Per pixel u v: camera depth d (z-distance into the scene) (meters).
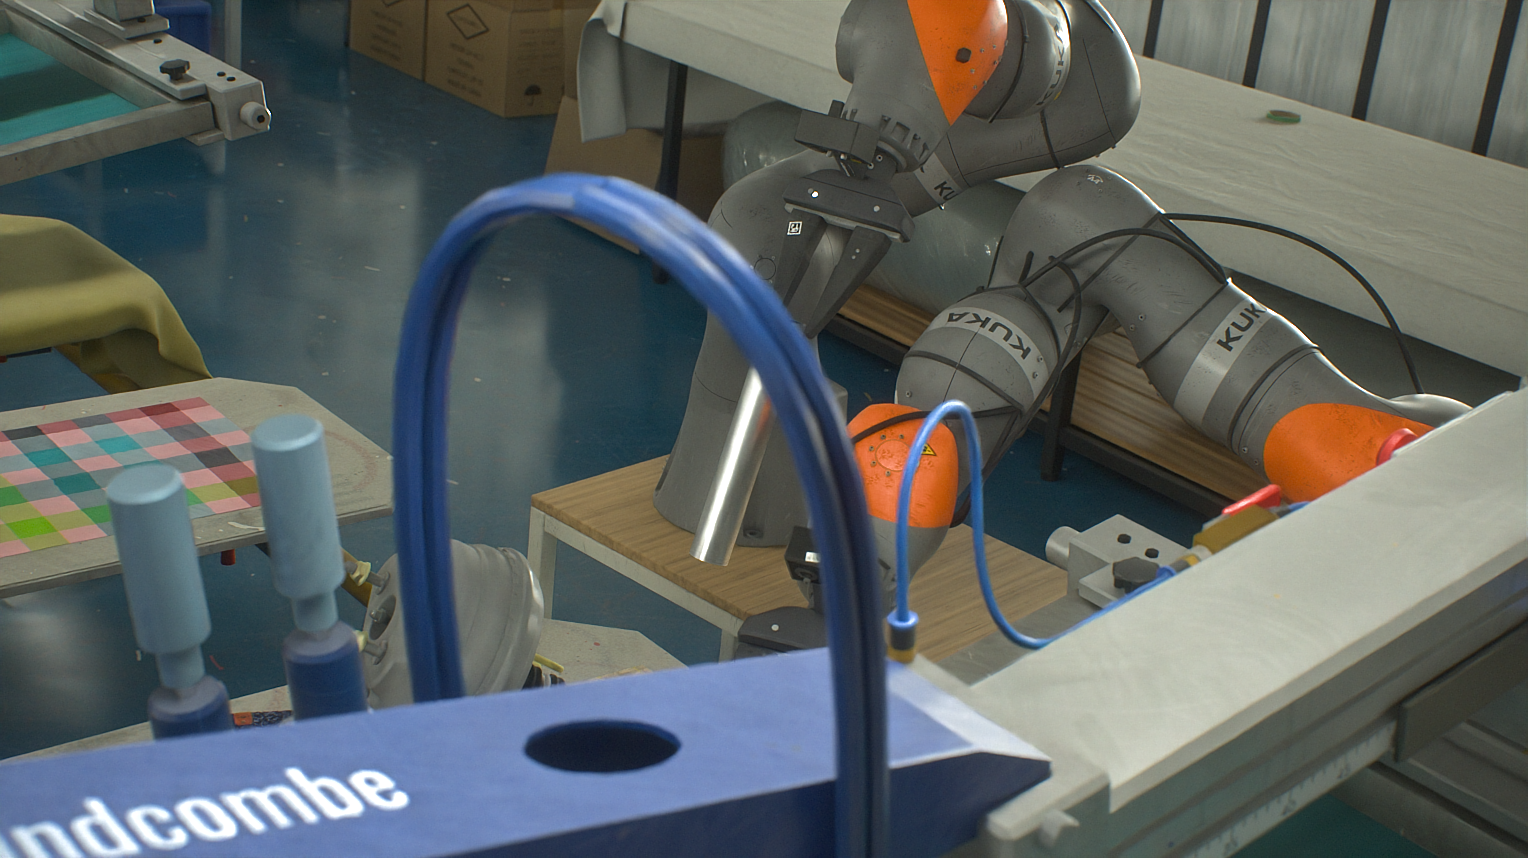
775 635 1.784
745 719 0.943
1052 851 0.982
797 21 5.824
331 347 5.335
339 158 7.005
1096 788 1.005
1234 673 1.129
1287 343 2.015
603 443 4.918
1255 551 1.238
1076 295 1.990
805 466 0.800
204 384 2.740
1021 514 4.767
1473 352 3.939
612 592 4.198
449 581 0.966
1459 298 3.944
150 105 2.917
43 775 0.767
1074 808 0.998
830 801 0.909
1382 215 4.433
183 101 2.848
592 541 2.597
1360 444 1.925
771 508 2.580
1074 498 4.885
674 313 5.848
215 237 6.082
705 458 2.588
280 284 5.751
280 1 9.325
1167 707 1.104
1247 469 4.738
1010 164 2.429
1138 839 1.074
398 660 1.820
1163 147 4.829
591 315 5.763
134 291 3.027
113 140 2.774
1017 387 1.965
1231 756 1.103
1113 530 1.711
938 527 1.876
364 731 0.854
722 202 2.517
